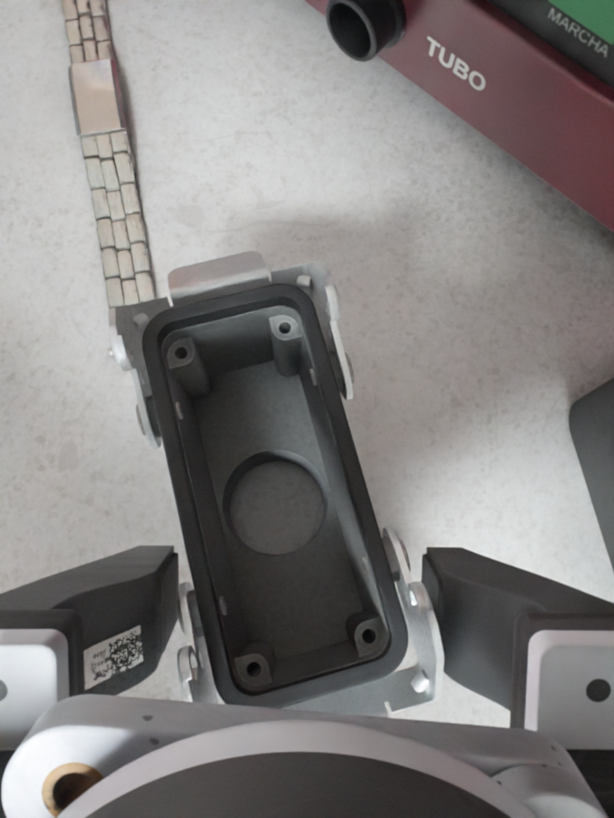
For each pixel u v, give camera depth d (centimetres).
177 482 14.7
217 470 19.2
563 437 21.7
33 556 20.4
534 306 22.8
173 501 20.9
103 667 12.5
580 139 20.2
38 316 22.4
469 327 22.6
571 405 22.0
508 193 23.9
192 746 5.3
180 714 6.3
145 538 20.6
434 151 24.3
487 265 23.2
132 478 21.1
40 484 21.0
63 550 20.5
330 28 22.2
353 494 14.8
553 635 8.1
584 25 17.3
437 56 21.7
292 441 19.4
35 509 20.8
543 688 7.9
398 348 22.4
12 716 7.8
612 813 7.2
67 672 8.2
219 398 19.7
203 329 16.6
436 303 22.8
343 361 15.8
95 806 5.2
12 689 7.8
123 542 20.6
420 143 24.4
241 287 17.4
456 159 24.2
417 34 21.6
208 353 18.1
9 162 23.8
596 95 18.7
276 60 25.1
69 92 24.6
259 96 24.7
